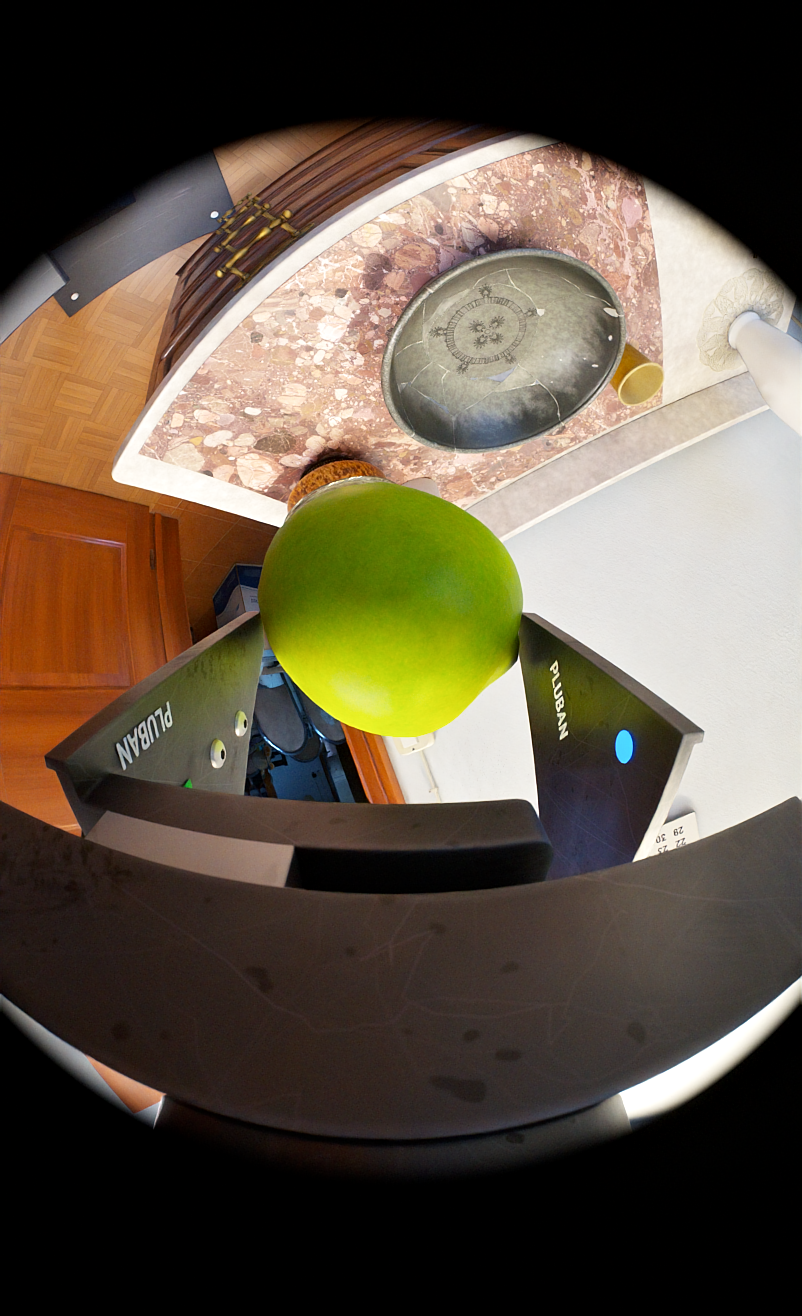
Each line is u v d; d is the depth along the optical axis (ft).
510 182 0.322
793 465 0.987
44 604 2.638
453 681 0.274
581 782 0.217
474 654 0.268
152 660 3.638
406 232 0.471
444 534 0.261
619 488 1.569
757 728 1.185
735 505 1.235
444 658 0.259
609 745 0.188
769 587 1.159
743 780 1.202
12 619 2.265
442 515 0.275
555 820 0.249
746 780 1.192
